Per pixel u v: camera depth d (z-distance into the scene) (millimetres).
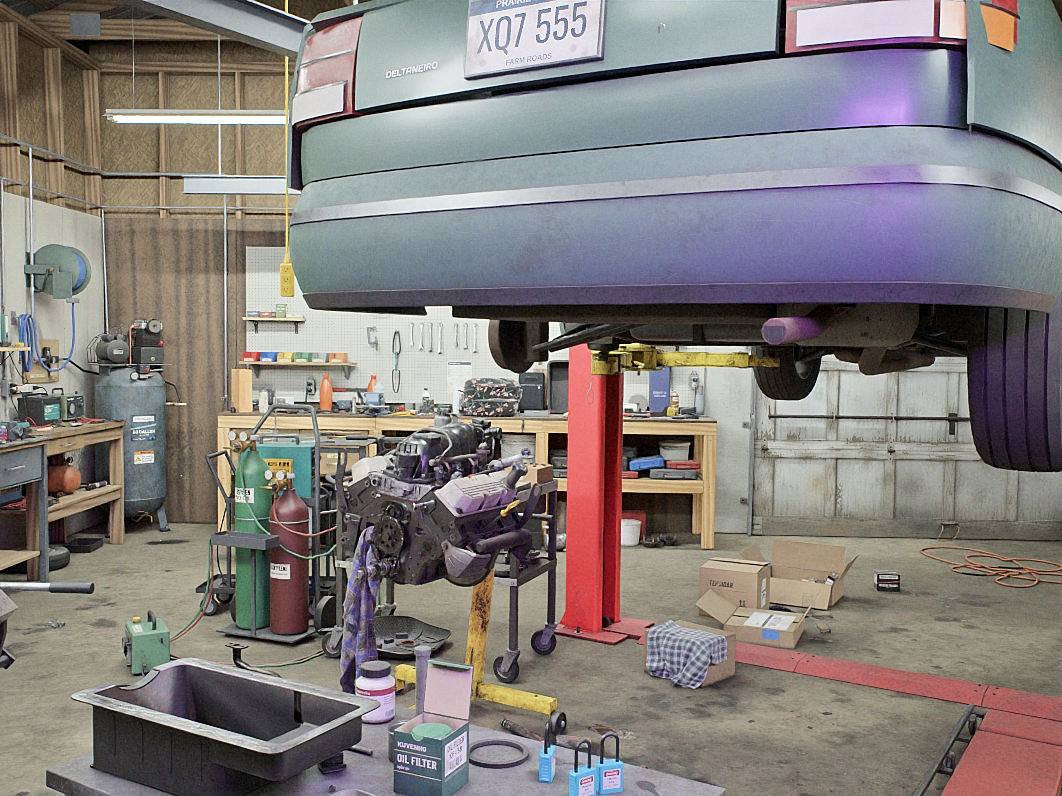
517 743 1794
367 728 1876
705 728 4058
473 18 2118
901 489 8118
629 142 1980
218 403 8315
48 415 6967
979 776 3397
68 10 7559
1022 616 5807
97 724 1673
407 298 2296
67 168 7926
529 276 2099
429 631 5230
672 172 1918
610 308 2204
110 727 1655
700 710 4257
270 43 3491
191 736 1563
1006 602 6121
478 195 2133
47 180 7598
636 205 1947
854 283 1798
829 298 1828
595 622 5314
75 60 7876
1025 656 5056
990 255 1815
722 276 1894
